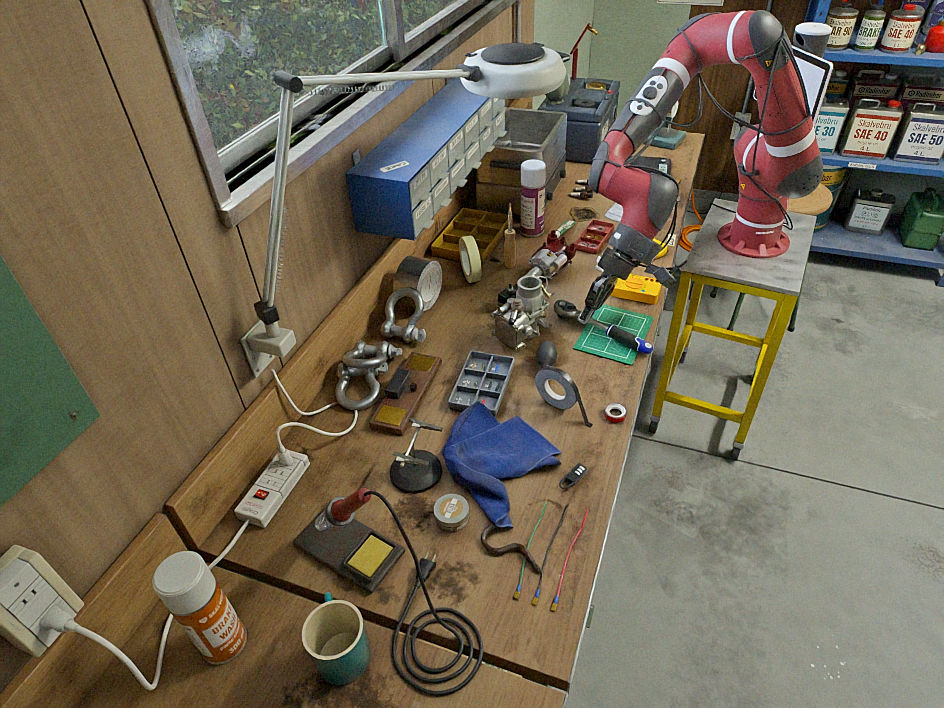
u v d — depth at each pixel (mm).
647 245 1353
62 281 751
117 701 882
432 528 1070
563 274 1619
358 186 1293
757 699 1658
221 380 1058
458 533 1061
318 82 905
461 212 1832
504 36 2008
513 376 1342
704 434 2343
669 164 2025
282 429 1225
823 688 1672
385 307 1545
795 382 2525
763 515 2073
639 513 2099
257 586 1004
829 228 3153
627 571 1945
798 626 1797
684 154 2116
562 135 1869
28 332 709
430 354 1407
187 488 1006
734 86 3124
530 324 1385
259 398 1153
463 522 1060
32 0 656
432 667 899
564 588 979
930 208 2899
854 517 2053
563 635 925
